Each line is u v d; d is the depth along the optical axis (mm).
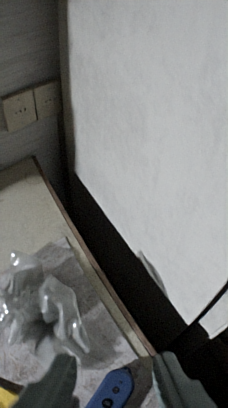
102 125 407
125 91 310
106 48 305
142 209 389
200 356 1028
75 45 380
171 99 242
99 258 723
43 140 628
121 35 264
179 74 215
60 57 457
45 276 392
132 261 502
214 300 385
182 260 334
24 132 574
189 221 291
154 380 90
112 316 355
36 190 532
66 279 391
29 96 494
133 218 429
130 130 338
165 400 63
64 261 414
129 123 333
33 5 373
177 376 73
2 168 592
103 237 617
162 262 389
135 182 379
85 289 381
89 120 446
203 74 188
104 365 299
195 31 171
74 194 718
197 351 1050
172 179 294
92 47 335
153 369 95
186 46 189
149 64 247
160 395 73
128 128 340
